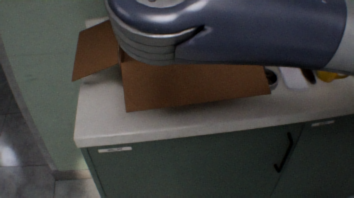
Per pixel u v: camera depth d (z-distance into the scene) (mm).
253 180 963
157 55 256
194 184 922
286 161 912
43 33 980
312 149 890
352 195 1351
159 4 214
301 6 221
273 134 796
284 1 221
